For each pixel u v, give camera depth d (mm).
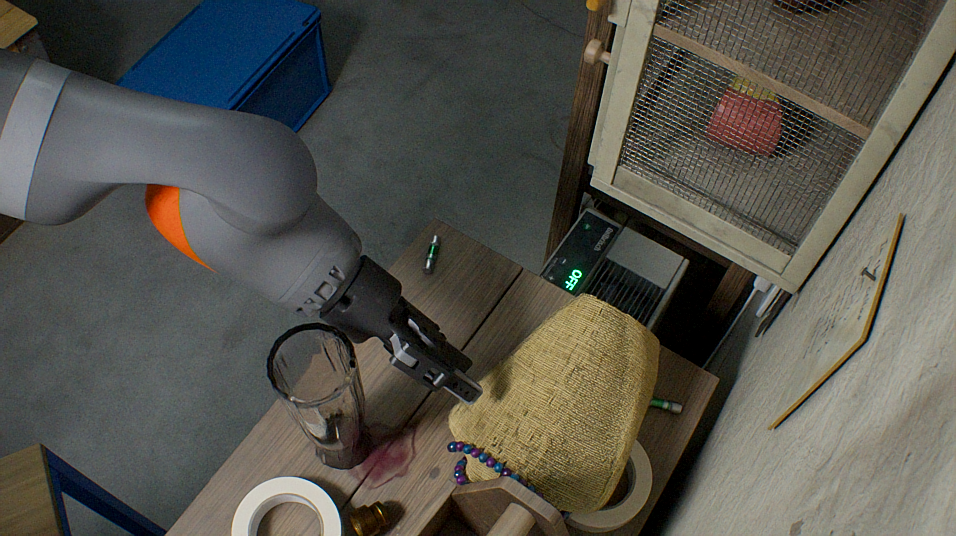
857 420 309
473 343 850
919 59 453
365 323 650
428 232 936
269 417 786
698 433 981
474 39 2413
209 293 1816
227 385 1677
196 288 1823
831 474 303
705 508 582
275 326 1772
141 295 1803
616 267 1286
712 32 557
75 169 496
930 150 416
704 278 1770
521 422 711
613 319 711
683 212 730
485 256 919
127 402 1634
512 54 2375
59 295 1790
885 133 515
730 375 985
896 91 485
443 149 2120
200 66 1842
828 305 498
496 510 592
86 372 1670
